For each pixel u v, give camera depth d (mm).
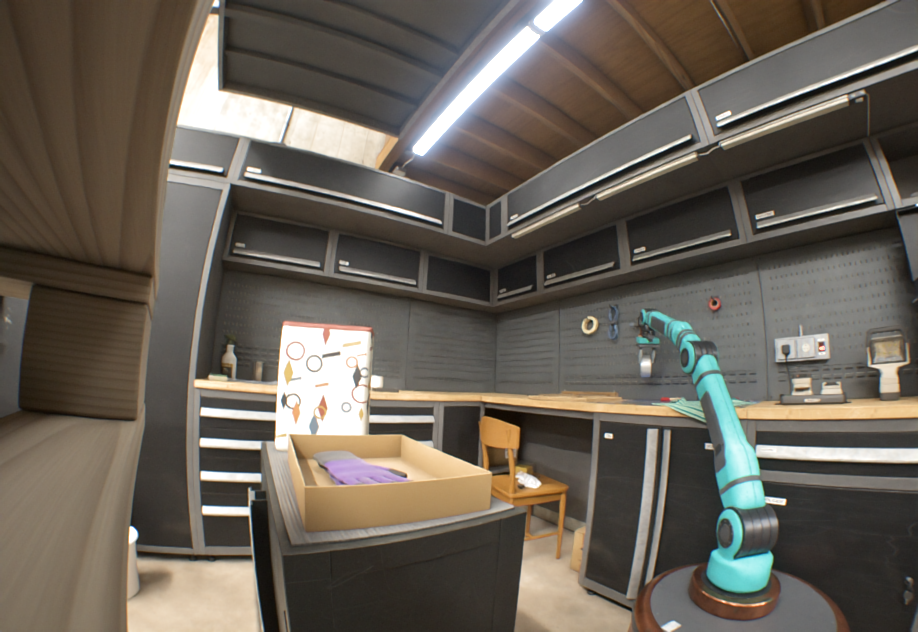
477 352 2833
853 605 406
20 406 118
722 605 518
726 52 1148
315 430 698
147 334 238
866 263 778
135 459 150
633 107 1703
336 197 1789
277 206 1766
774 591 484
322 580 286
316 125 2326
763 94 792
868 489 484
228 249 1726
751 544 547
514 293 2467
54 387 139
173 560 1146
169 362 1271
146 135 66
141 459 1137
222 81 1298
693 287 1530
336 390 719
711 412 842
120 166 76
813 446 663
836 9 606
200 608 895
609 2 976
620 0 997
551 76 1647
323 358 722
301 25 1064
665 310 1667
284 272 1973
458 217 2225
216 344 1810
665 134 1194
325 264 2044
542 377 2432
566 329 2287
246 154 1533
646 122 1274
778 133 832
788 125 752
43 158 58
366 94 1618
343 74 1455
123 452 117
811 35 565
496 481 1866
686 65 1333
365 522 354
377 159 2547
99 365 168
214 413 1346
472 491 430
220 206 1443
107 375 172
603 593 1190
